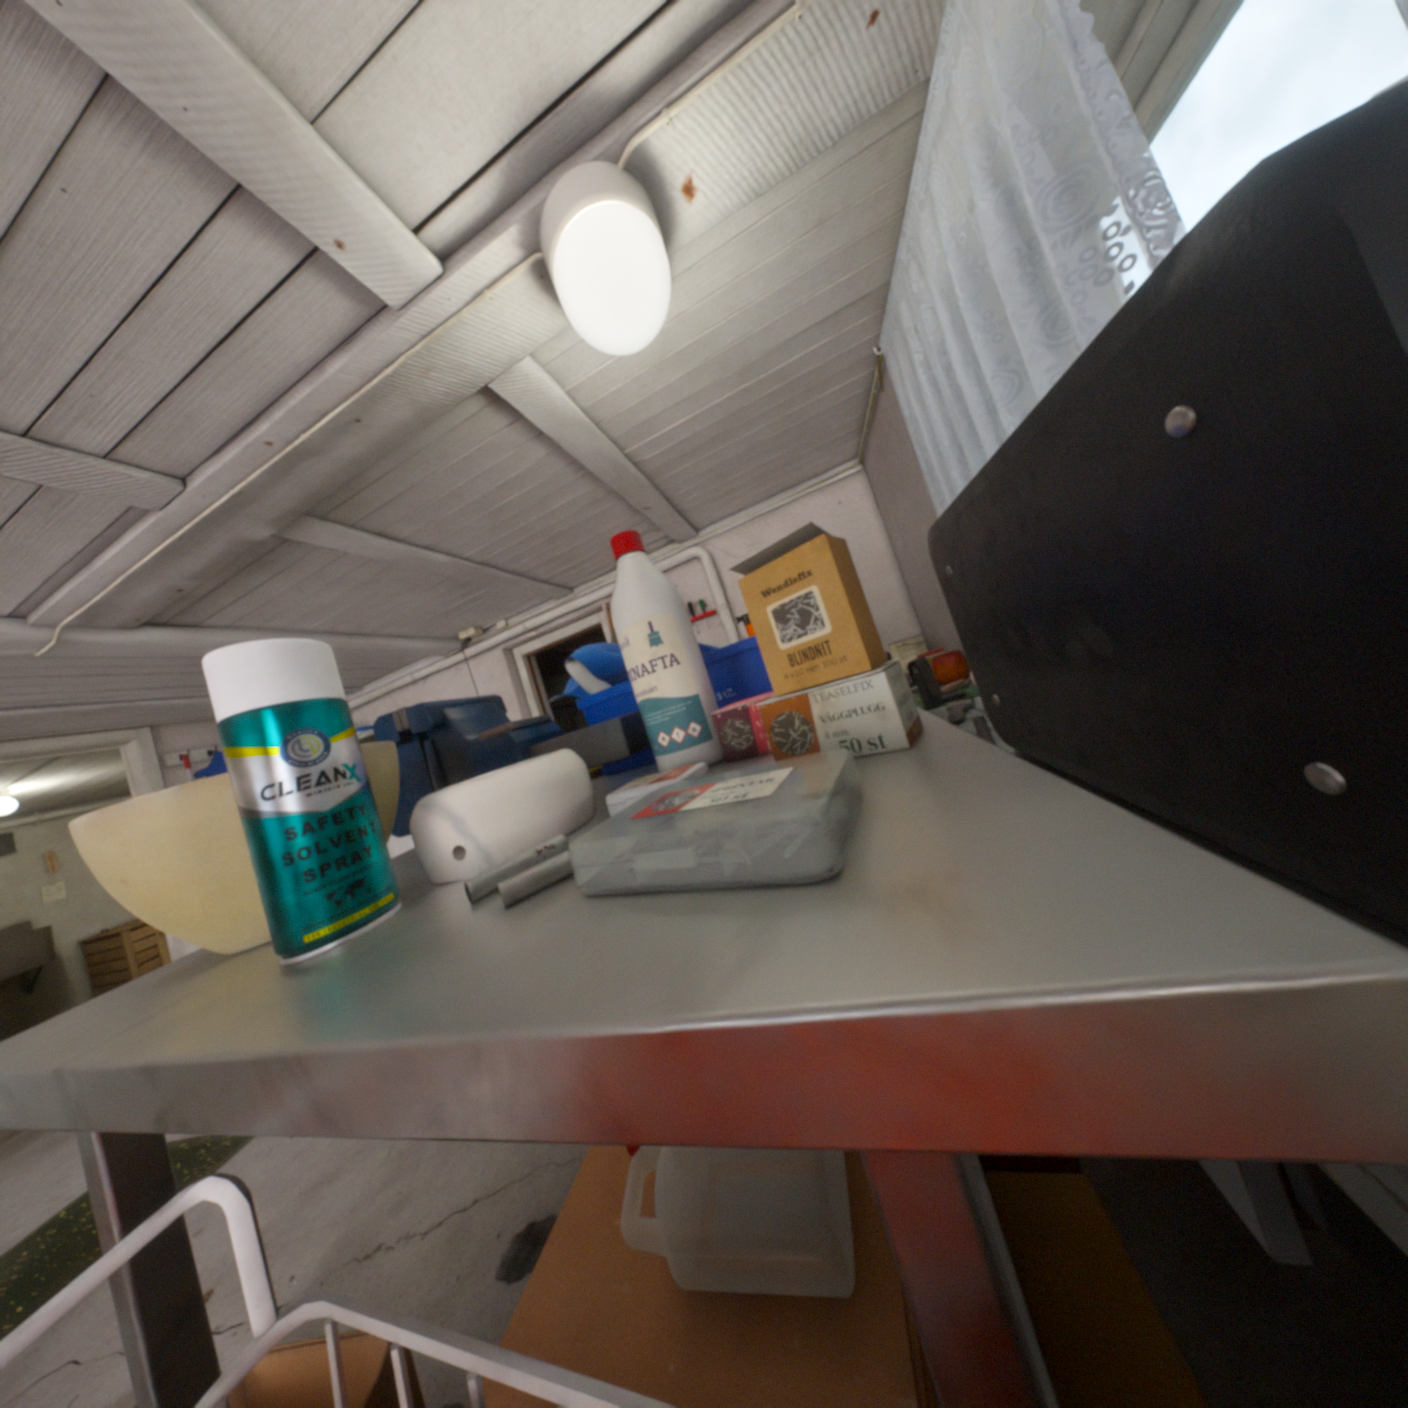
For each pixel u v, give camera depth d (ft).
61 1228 4.279
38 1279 3.769
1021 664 1.424
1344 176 0.432
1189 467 0.658
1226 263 0.531
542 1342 1.613
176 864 0.841
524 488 5.022
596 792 1.635
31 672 5.458
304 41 1.703
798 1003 0.298
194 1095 0.524
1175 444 0.667
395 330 2.757
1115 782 1.127
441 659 10.221
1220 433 0.599
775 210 2.902
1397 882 0.572
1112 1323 1.421
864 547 7.279
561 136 2.208
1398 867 0.565
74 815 13.413
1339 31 1.549
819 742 0.941
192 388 2.809
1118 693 0.995
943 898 0.358
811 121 2.393
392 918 0.840
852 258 3.446
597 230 2.254
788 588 0.966
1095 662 1.040
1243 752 0.731
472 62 1.892
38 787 10.448
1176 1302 1.807
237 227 2.151
